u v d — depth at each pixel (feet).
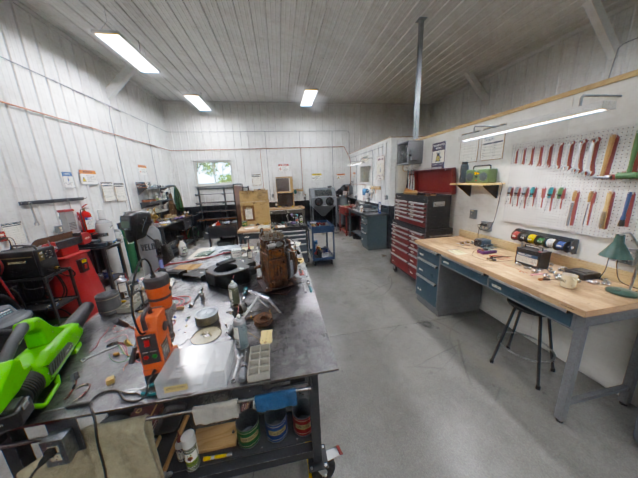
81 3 10.358
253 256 8.824
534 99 16.449
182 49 14.158
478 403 5.783
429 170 12.060
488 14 12.284
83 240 10.669
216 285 6.113
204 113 23.320
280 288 5.812
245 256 8.750
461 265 7.666
